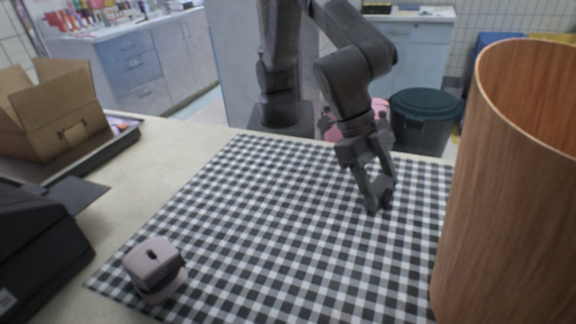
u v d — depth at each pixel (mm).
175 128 885
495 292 262
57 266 444
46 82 629
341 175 650
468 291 297
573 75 322
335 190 611
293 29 825
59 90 661
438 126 1811
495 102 336
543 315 232
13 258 387
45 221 419
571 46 310
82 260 480
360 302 414
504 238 234
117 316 419
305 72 1746
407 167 658
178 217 575
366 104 483
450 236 316
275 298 427
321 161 698
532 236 211
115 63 2343
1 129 638
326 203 581
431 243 487
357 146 481
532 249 215
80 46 2212
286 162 703
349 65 460
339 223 537
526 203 206
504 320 266
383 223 530
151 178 687
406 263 460
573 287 203
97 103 762
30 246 405
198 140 817
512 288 244
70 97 690
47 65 779
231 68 1935
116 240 537
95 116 762
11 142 655
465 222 278
